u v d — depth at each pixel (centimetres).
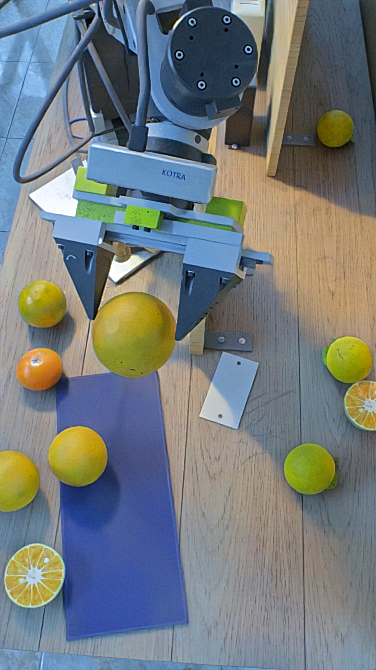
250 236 95.8
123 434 79.6
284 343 86.8
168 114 44.0
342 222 97.4
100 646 67.9
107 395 82.2
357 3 125.7
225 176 101.8
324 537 74.0
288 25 82.0
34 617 69.3
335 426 80.9
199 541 73.6
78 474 71.0
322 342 86.9
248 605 70.2
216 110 39.9
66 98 109.7
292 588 71.2
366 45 120.1
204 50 39.3
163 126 46.9
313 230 96.6
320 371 84.7
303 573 72.3
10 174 213.4
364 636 68.7
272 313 89.1
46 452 78.7
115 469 77.3
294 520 75.0
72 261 50.4
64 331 87.3
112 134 80.1
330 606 70.2
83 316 88.5
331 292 91.0
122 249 78.0
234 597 70.6
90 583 70.8
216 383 83.4
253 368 84.6
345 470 78.0
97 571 71.4
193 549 73.2
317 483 71.9
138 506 75.1
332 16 123.3
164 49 43.6
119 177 42.1
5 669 140.1
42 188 98.9
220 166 102.9
